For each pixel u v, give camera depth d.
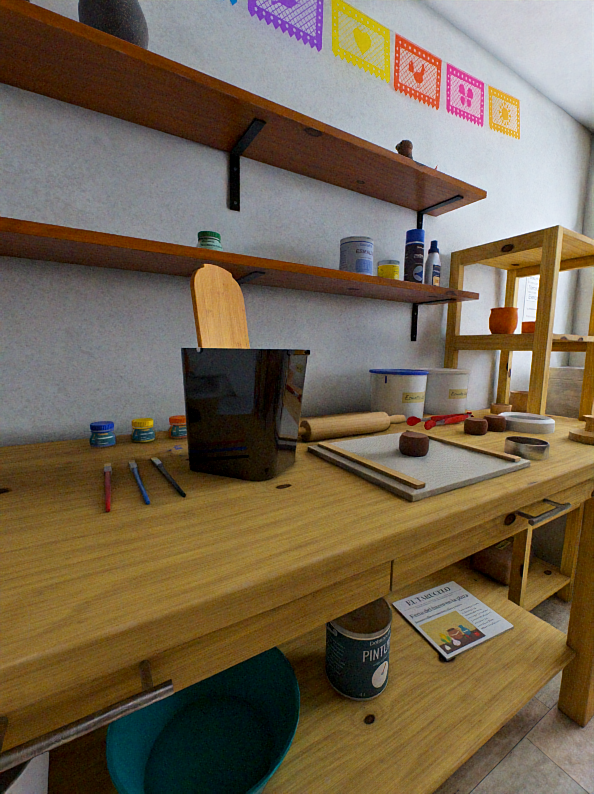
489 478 0.626
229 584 0.335
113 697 0.338
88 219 0.826
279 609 0.427
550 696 1.105
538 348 1.193
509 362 1.703
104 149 0.825
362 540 0.417
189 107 0.788
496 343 1.317
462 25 1.348
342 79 1.127
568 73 1.568
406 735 0.788
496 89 1.474
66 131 0.785
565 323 2.078
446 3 1.262
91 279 0.843
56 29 0.594
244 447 0.590
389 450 0.754
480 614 1.150
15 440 0.803
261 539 0.416
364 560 0.415
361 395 1.324
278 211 1.068
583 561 0.991
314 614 0.457
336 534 0.430
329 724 0.809
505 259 1.483
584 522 0.985
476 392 1.698
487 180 1.558
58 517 0.459
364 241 1.049
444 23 1.323
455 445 0.797
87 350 0.856
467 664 0.971
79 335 0.843
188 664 0.374
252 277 0.920
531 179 1.731
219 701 0.854
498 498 0.554
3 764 0.259
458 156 1.445
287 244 1.096
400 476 0.576
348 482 0.600
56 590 0.322
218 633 0.388
